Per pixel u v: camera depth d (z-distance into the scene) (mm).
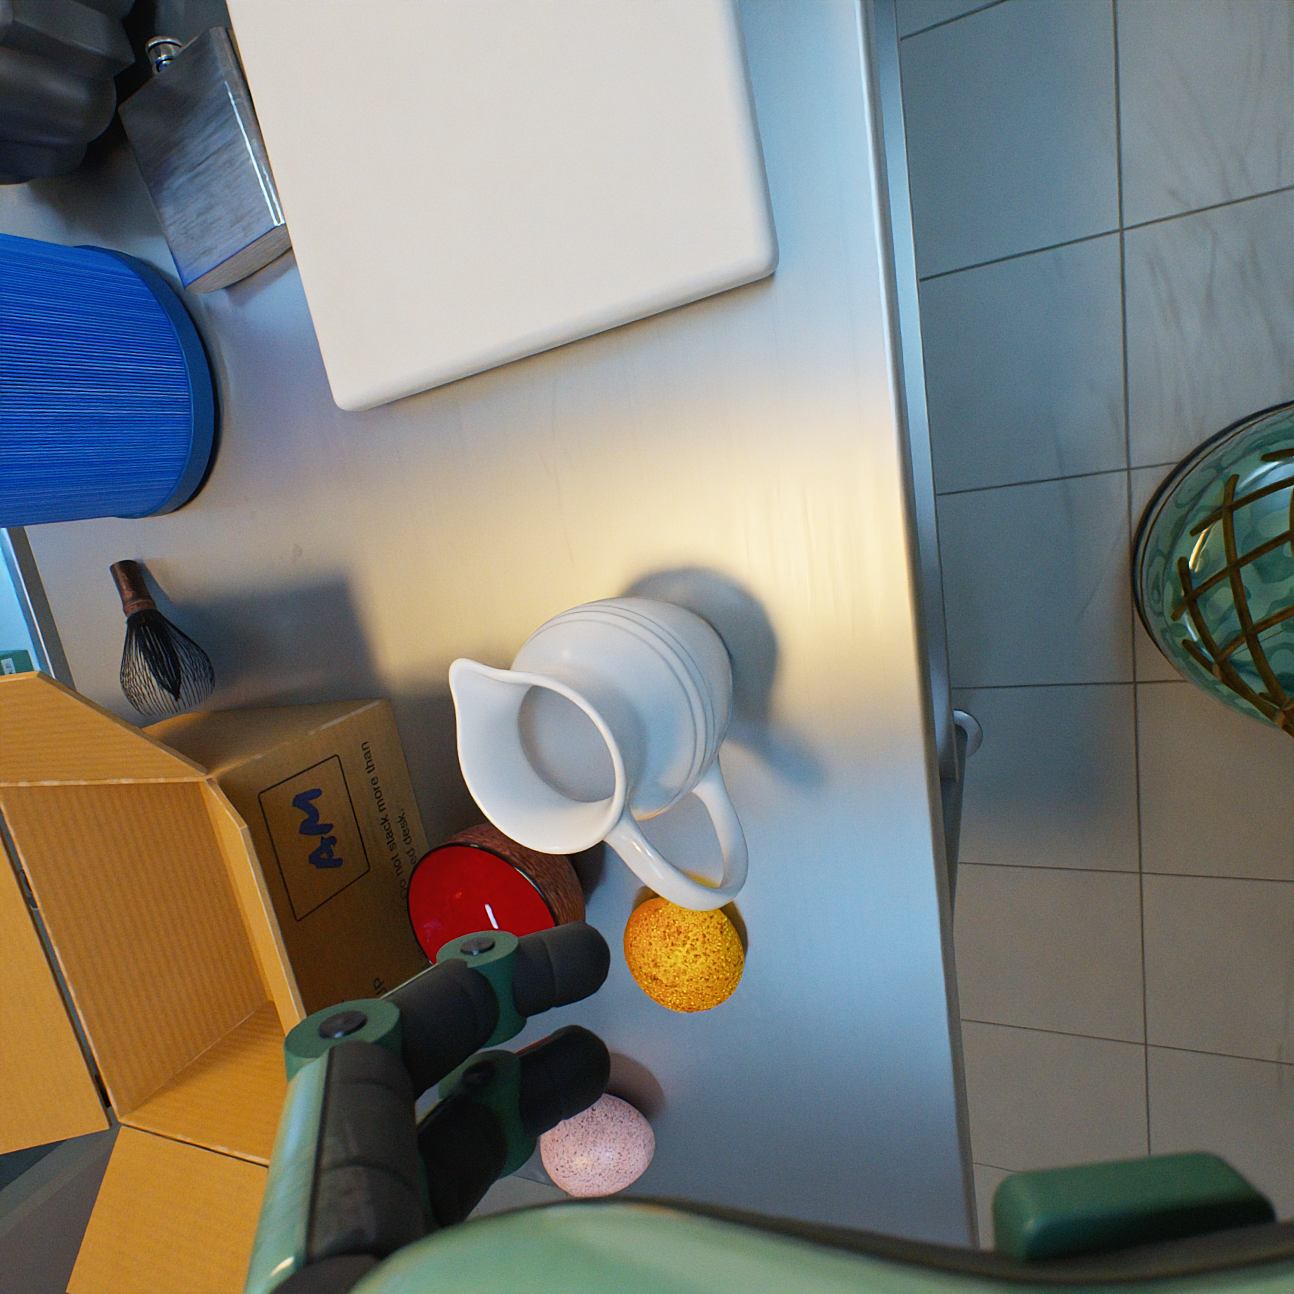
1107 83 954
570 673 317
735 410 385
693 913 447
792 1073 471
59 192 533
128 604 574
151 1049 576
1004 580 1141
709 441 394
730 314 374
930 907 409
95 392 448
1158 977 1195
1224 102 915
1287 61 886
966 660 1191
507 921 511
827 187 344
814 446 374
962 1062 446
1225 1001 1164
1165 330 992
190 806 620
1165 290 981
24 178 495
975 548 1146
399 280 402
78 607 644
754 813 437
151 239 510
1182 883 1147
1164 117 940
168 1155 522
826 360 362
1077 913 1220
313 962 453
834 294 353
